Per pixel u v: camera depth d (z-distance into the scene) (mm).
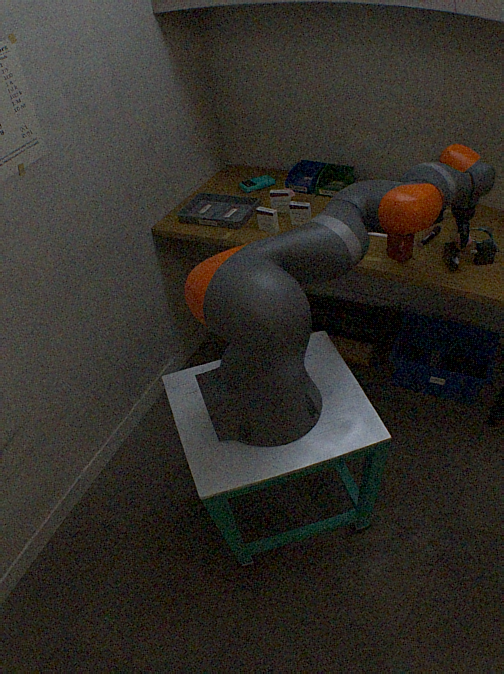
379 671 1228
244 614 1453
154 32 1379
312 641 1351
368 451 1109
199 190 1947
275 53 1565
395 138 1654
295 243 935
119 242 1662
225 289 854
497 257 1459
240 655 1339
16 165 1160
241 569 1580
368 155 1768
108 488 1868
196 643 1384
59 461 1695
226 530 1228
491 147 1486
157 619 1459
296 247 934
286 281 860
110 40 1237
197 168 1915
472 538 1530
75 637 1406
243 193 1885
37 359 1478
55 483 1701
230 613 1461
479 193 1200
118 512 1787
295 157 1927
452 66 1311
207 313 886
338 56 1476
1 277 1257
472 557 1476
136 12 1260
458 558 1485
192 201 1821
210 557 1625
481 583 1395
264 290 838
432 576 1456
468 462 1755
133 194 1639
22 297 1351
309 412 1151
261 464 1082
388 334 2274
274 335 851
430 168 1114
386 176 1806
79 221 1460
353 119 1669
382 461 1175
